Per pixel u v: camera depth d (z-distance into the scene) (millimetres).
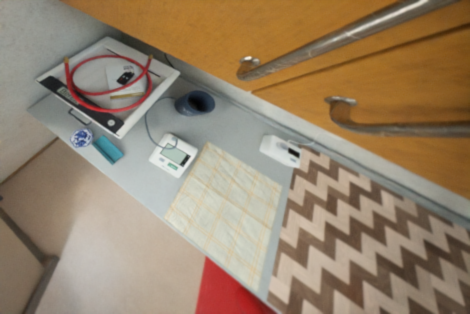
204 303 857
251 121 660
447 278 429
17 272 760
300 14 99
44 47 465
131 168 520
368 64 100
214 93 705
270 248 435
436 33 79
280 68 97
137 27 206
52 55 517
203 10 134
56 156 1221
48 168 1170
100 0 204
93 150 542
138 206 1085
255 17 116
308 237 455
